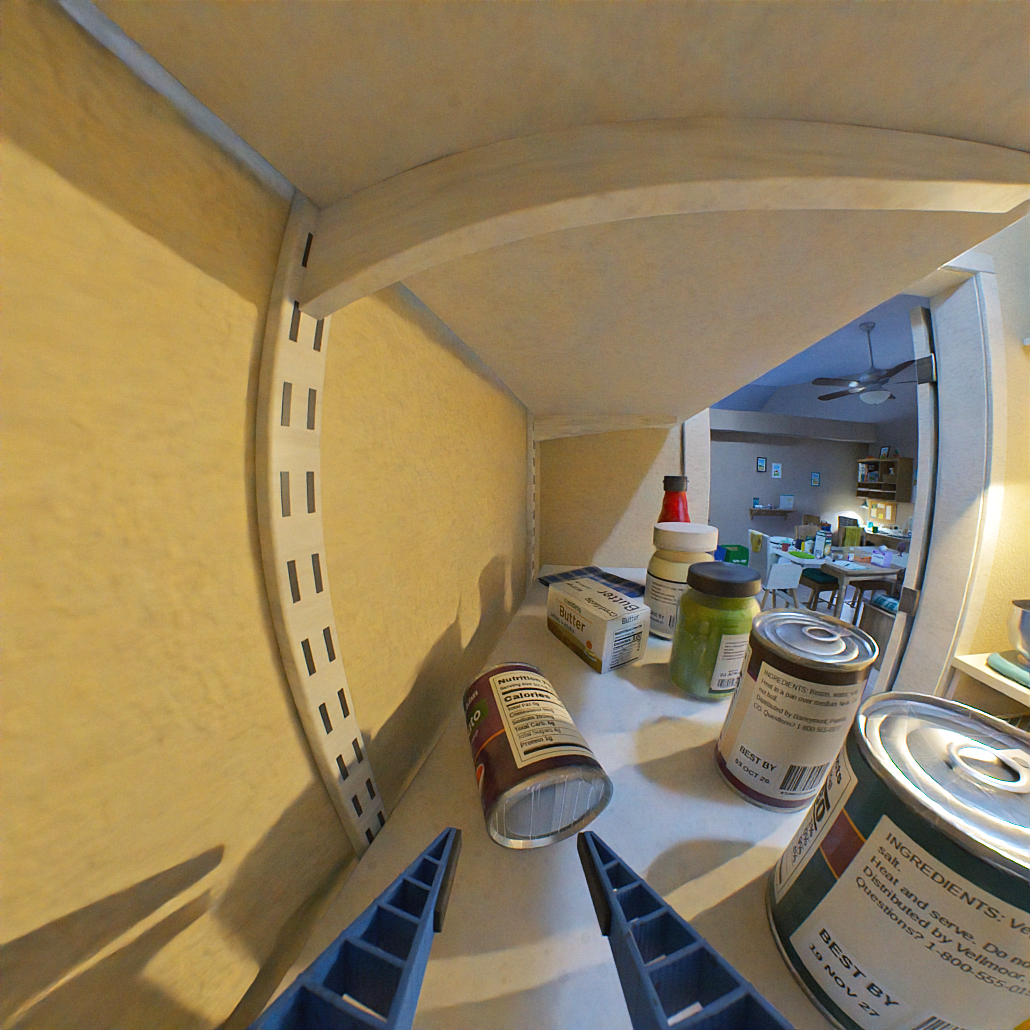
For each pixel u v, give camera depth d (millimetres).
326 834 93
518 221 68
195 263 54
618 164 55
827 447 3410
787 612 161
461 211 67
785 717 110
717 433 3887
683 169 51
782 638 133
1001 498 362
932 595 506
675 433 615
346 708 112
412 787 147
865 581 1936
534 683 182
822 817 60
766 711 120
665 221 91
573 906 81
